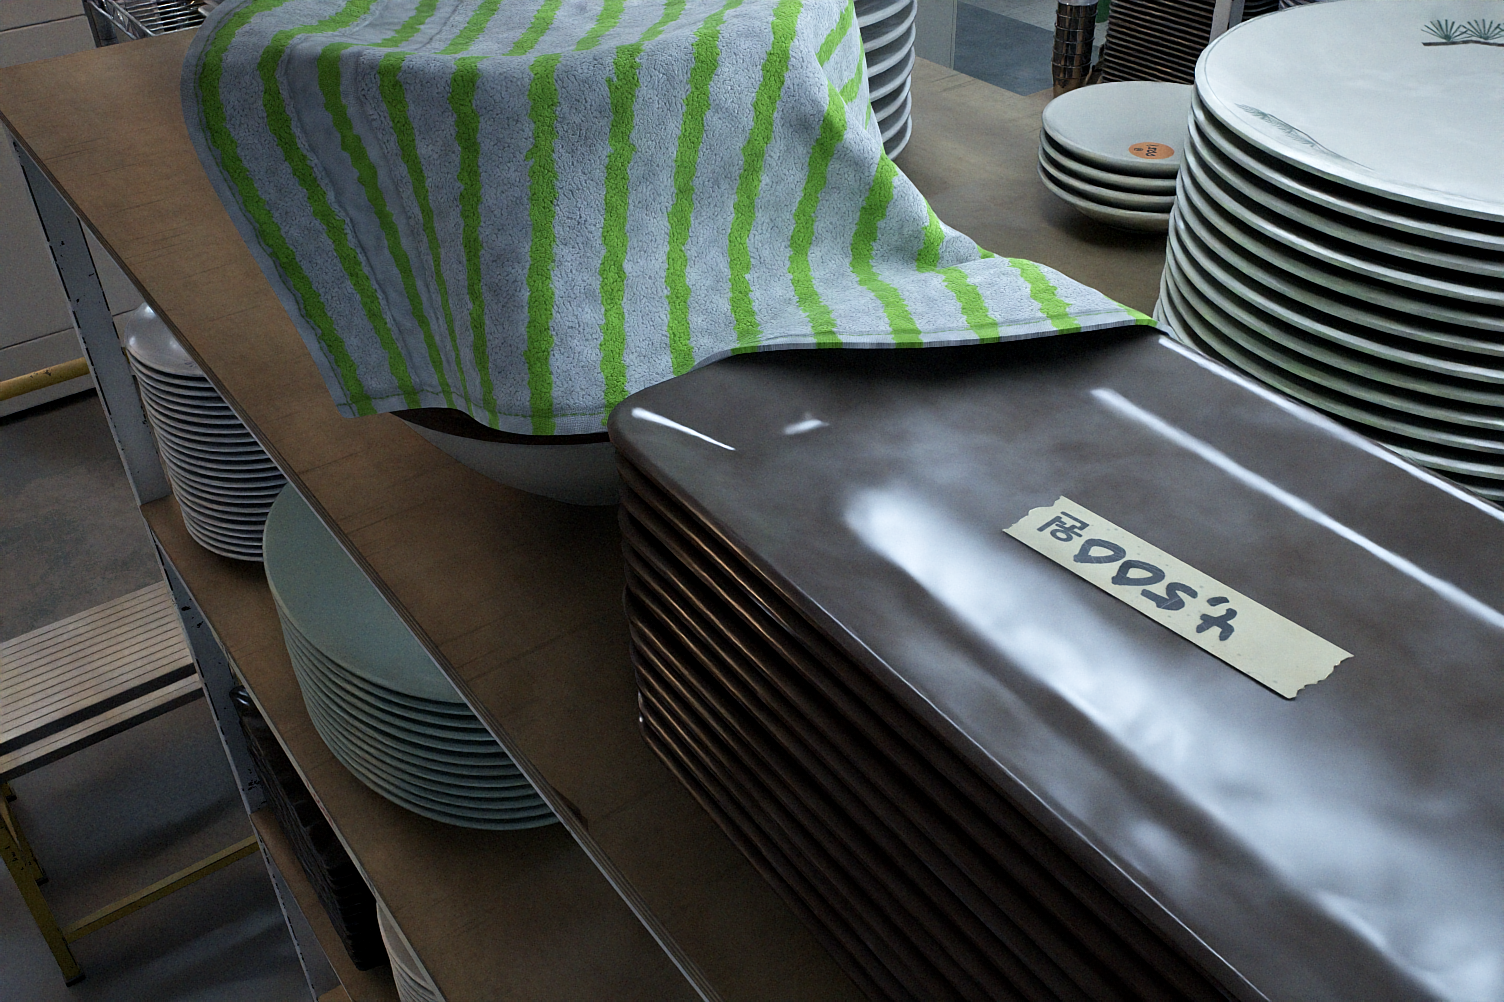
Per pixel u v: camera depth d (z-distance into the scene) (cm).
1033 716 31.3
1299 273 52.7
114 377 125.7
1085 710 31.7
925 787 31.7
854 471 39.7
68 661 198.6
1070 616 34.3
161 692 226.3
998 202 85.5
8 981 209.4
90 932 206.2
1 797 209.2
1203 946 25.3
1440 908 27.1
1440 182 52.6
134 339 115.9
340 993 173.7
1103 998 28.3
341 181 46.5
